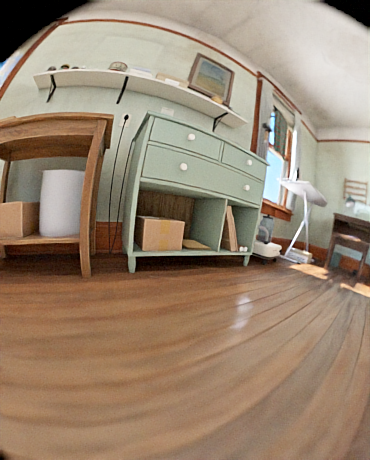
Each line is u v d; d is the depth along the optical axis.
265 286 0.867
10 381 0.088
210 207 1.059
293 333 0.474
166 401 0.222
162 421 0.179
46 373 0.168
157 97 0.782
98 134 0.431
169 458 0.112
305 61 0.634
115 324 0.396
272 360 0.356
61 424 0.094
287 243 2.246
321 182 2.234
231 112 0.948
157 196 1.059
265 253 1.300
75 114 0.321
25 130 0.218
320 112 1.521
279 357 0.366
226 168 0.842
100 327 0.366
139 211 1.025
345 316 0.593
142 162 0.605
